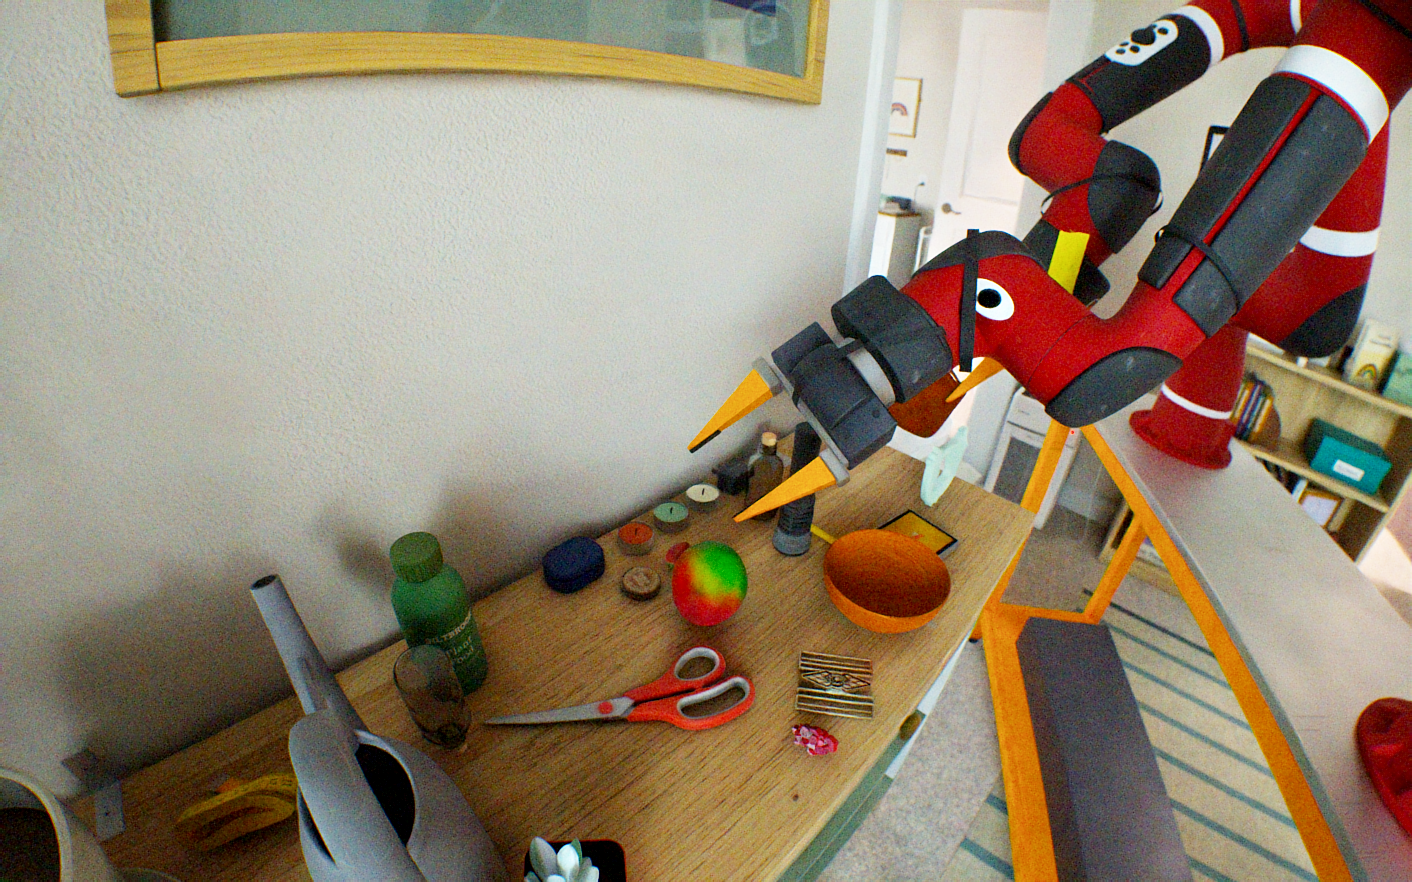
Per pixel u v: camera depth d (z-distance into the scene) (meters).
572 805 0.340
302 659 0.290
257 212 0.276
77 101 0.178
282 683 0.385
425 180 0.350
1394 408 0.994
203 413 0.289
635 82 0.440
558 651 0.459
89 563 0.250
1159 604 1.576
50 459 0.220
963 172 2.863
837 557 0.536
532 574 0.538
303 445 0.350
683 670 0.453
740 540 0.608
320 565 0.387
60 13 0.154
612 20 0.385
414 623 0.357
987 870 0.907
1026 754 0.999
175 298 0.256
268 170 0.272
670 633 0.488
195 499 0.299
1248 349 1.260
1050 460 1.167
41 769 0.234
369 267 0.344
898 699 0.433
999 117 2.612
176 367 0.268
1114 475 0.848
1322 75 0.232
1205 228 0.305
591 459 0.573
